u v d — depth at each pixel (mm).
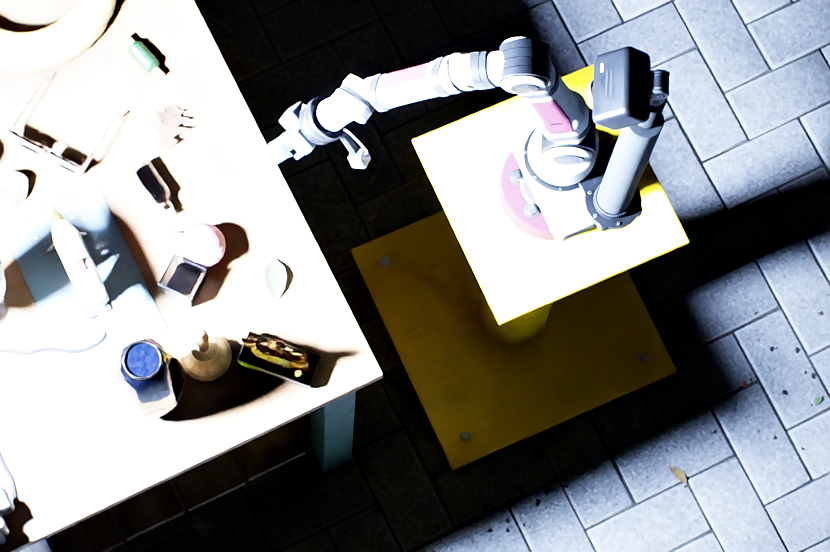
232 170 3865
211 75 3907
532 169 3692
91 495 3716
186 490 4309
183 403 3761
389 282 4640
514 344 4617
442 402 4581
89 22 3869
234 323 3798
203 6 4791
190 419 3754
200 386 3769
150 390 3556
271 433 4343
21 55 3850
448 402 4581
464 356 4607
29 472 3722
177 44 3919
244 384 3772
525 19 4811
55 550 4493
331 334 3799
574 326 4631
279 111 4740
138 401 3581
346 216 4686
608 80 3176
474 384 4593
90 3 3876
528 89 3307
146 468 3731
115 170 3857
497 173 3882
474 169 3883
